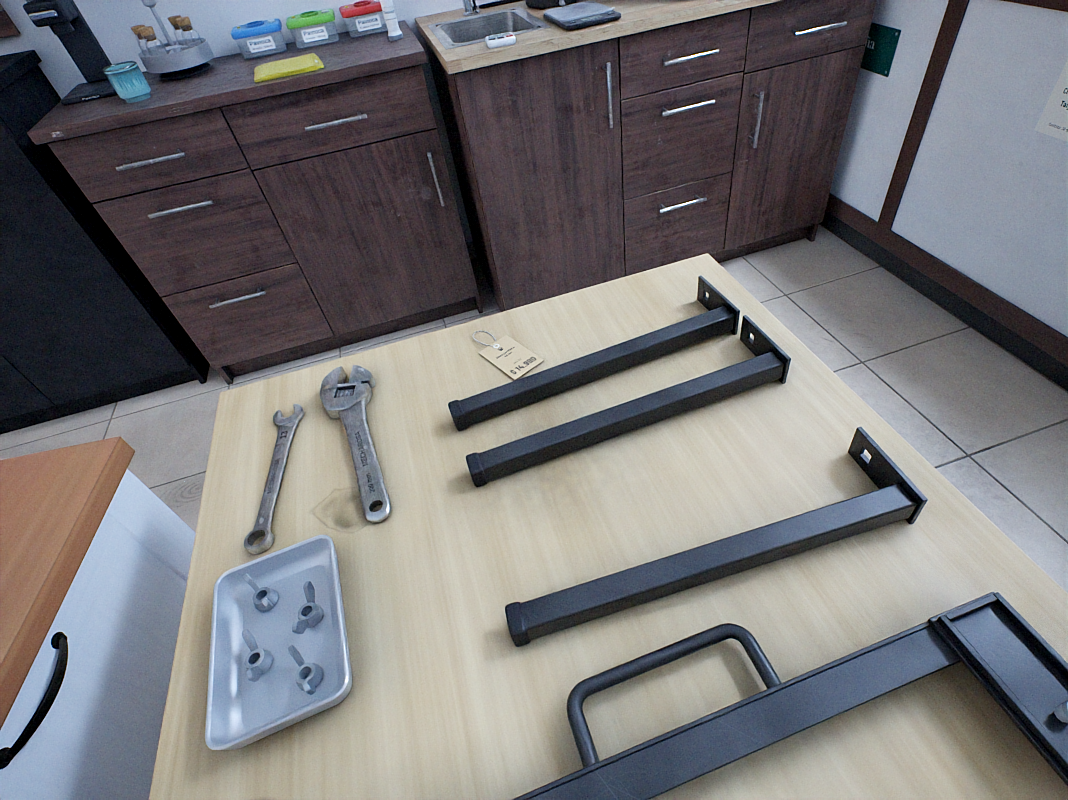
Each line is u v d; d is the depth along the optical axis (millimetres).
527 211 1769
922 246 1868
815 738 333
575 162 1713
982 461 1458
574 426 497
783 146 1905
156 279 1704
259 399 607
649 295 660
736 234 2088
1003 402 1584
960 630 339
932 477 447
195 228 1645
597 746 342
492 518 466
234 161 1565
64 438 1927
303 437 558
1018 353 1689
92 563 589
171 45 1598
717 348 582
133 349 1871
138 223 1592
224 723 368
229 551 473
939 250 1812
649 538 437
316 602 427
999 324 1719
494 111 1547
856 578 397
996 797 305
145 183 1534
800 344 572
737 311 571
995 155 1556
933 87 1661
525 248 1852
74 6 1513
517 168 1670
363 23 1696
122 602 621
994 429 1523
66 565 535
